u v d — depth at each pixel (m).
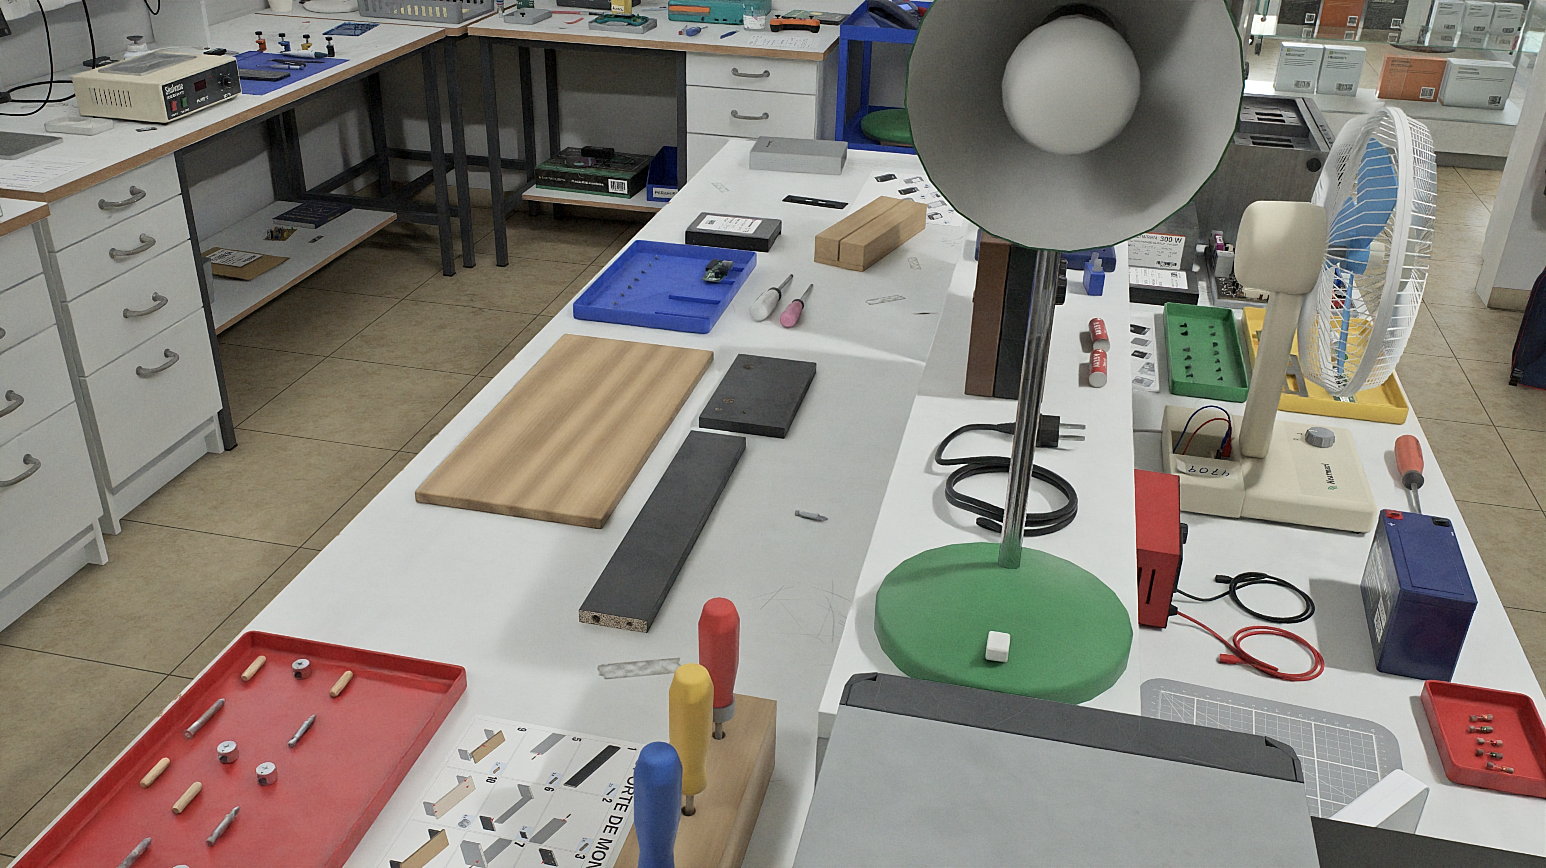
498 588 1.318
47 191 2.472
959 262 1.325
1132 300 2.044
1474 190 5.379
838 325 1.937
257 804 1.042
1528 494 3.155
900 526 0.873
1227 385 1.777
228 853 0.996
